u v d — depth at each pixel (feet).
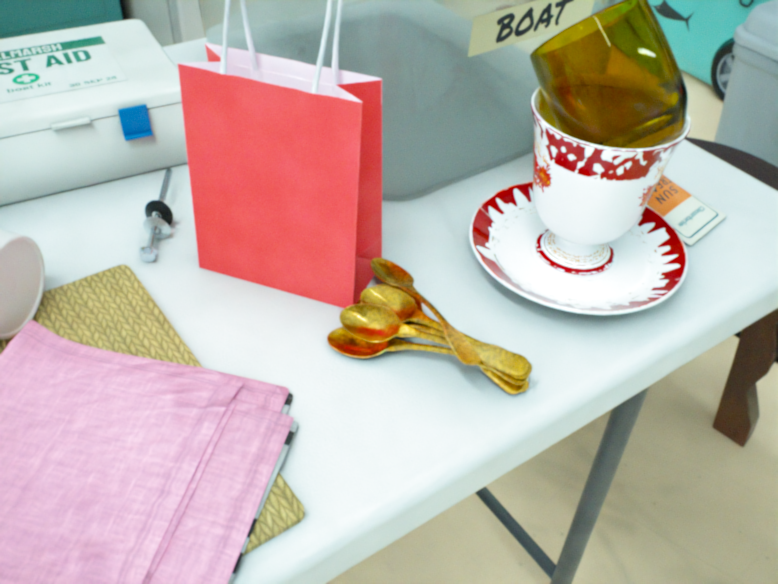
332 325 1.661
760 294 1.827
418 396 1.519
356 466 1.388
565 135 1.501
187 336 1.618
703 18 7.785
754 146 6.063
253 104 1.483
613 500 4.193
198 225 1.712
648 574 3.872
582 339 1.660
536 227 1.914
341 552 1.308
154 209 1.859
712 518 4.133
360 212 1.670
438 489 1.394
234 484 1.307
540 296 1.688
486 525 4.045
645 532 4.052
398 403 1.503
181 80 1.509
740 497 4.241
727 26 7.561
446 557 3.897
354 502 1.331
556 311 1.724
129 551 1.186
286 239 1.646
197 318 1.660
